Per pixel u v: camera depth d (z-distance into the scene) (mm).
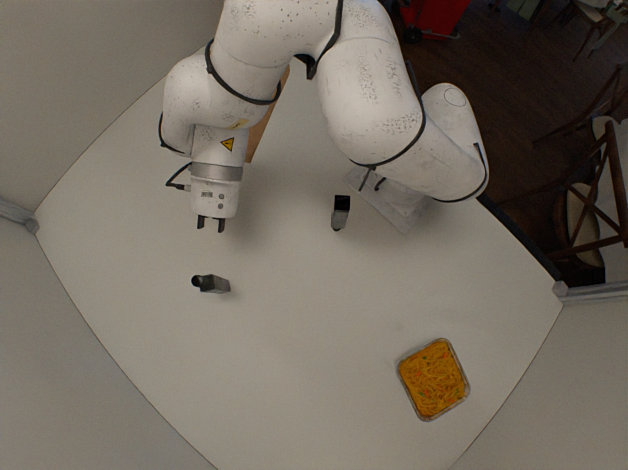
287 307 581
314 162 648
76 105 545
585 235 1043
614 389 299
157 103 683
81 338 504
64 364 404
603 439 252
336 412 536
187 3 578
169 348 557
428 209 628
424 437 523
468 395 505
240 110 312
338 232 615
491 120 1715
